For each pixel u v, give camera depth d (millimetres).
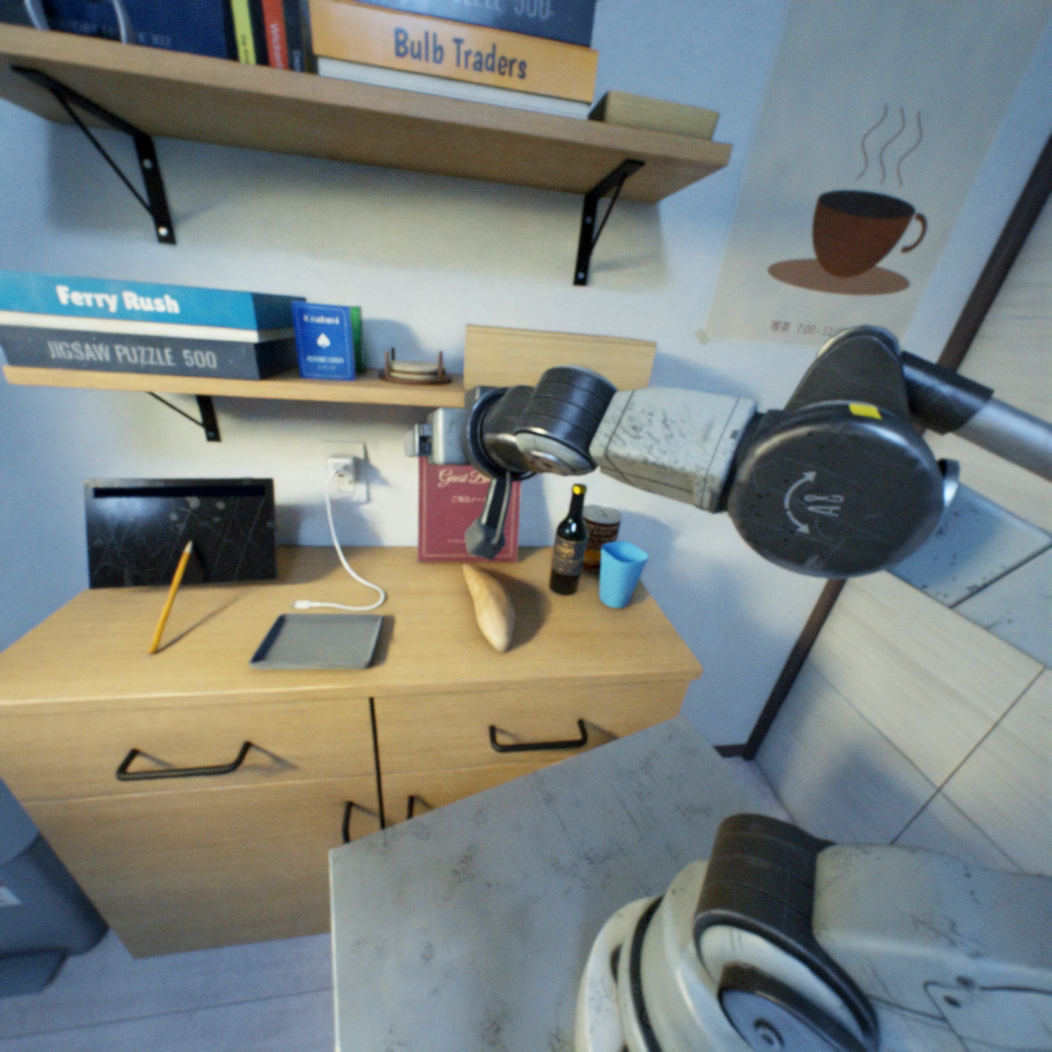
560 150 465
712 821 434
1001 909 148
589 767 477
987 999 138
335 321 520
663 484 164
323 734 553
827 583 1044
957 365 804
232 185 566
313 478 760
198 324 465
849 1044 155
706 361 760
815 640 1108
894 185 672
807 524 125
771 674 1184
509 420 209
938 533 132
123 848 602
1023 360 713
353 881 366
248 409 694
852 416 113
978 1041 142
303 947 865
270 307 506
